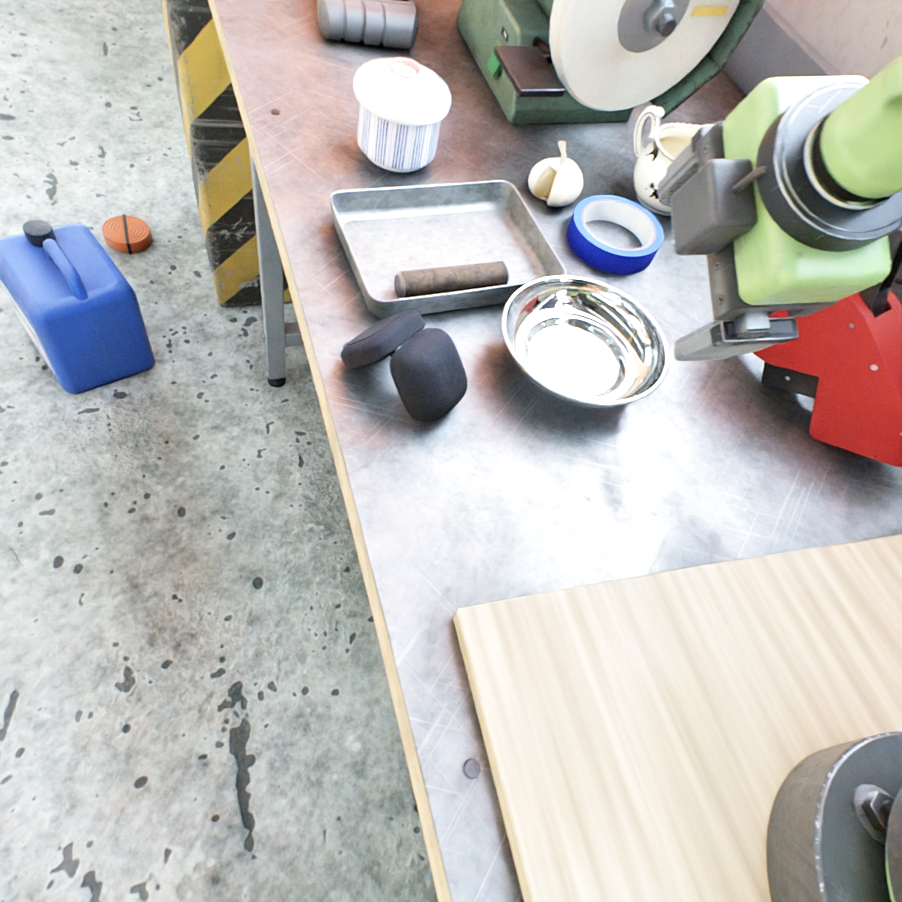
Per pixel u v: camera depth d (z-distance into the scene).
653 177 0.740
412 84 0.673
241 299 1.726
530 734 0.407
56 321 1.344
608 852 0.382
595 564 0.501
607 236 0.739
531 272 0.676
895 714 0.461
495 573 0.482
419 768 0.406
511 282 0.662
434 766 0.404
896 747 0.400
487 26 0.849
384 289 0.623
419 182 0.732
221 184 1.457
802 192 0.291
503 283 0.638
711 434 0.598
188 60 1.252
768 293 0.314
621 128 0.871
